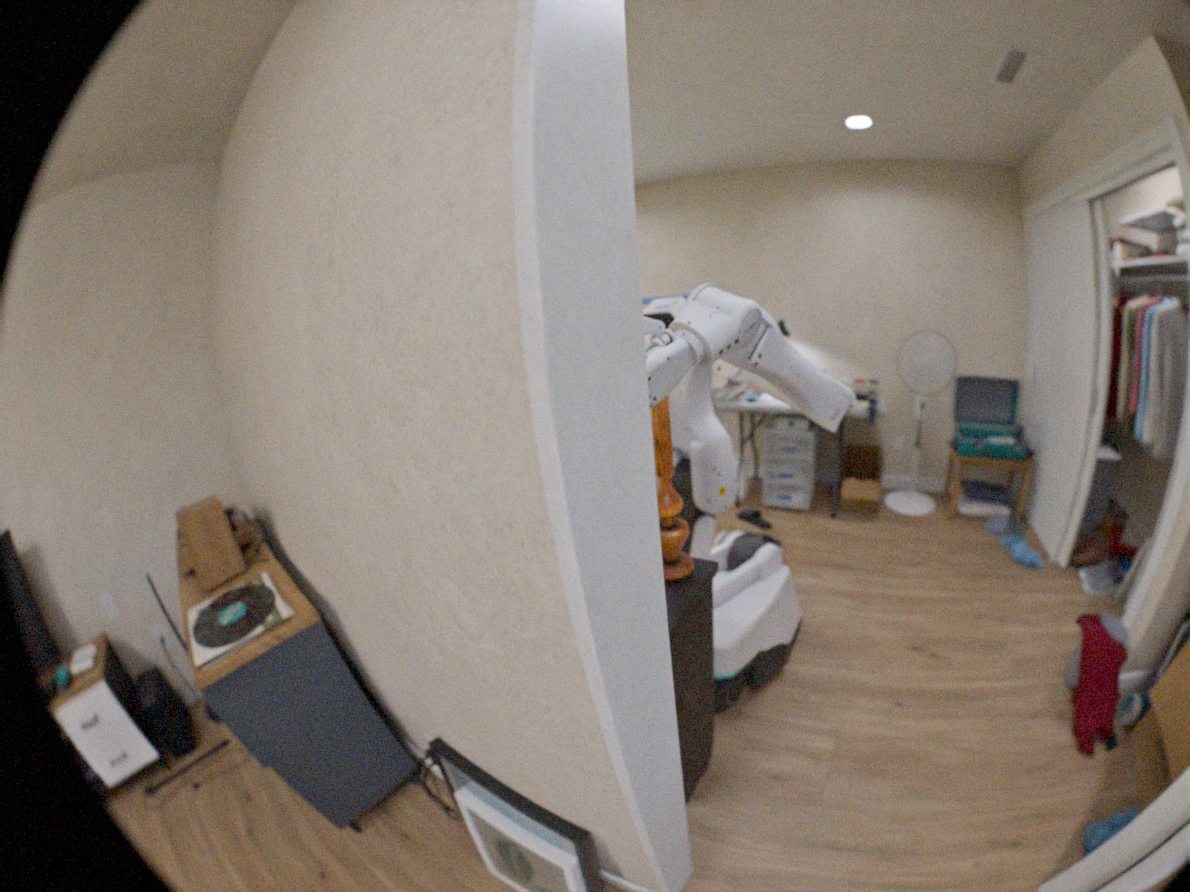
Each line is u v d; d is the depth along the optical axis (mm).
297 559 853
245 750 696
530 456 267
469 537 330
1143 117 455
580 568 279
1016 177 1893
